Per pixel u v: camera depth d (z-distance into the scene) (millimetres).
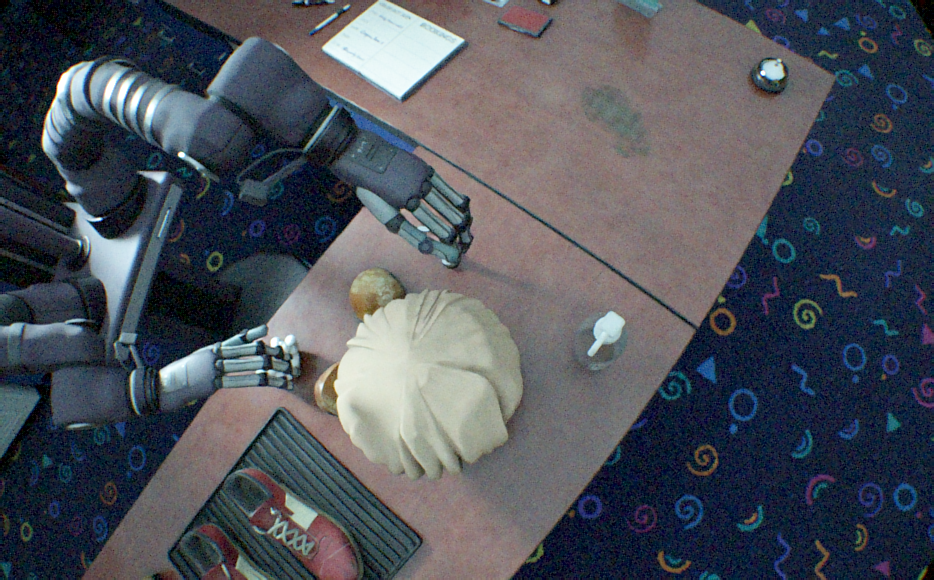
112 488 1782
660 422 1528
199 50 1707
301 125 405
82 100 455
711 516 1407
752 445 1447
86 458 1845
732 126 829
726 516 1397
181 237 2079
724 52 880
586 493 1504
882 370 1419
